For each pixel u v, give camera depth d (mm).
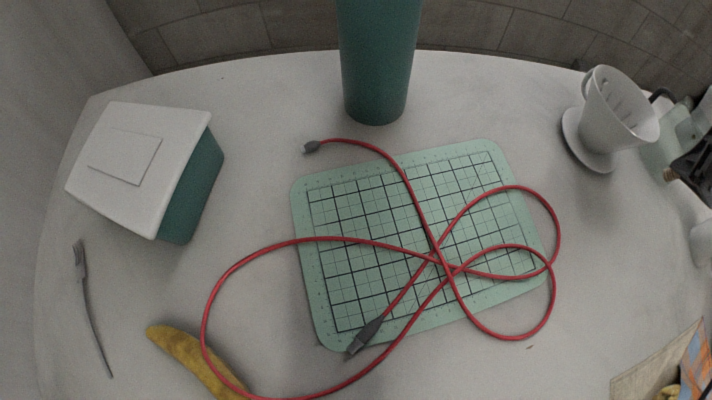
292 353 224
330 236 262
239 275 251
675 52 663
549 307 235
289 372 216
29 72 299
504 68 370
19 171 315
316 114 327
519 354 221
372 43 214
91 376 181
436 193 285
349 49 230
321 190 285
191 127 232
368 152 307
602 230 271
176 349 191
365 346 226
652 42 675
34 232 363
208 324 230
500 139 317
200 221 272
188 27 731
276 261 258
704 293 217
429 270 254
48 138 416
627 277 245
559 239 263
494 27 804
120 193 204
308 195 283
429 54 375
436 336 232
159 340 196
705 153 163
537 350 221
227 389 180
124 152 220
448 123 324
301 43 874
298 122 322
